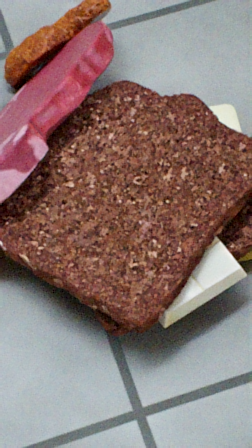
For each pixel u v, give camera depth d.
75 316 0.628
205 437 0.597
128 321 0.544
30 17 0.722
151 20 0.722
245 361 0.617
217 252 0.589
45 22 0.720
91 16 0.662
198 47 0.713
